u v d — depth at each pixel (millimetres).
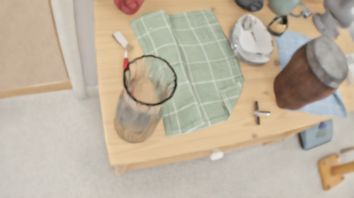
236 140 536
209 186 1287
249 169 1376
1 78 1182
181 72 539
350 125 1723
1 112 1122
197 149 508
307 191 1417
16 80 1207
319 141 1507
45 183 1075
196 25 617
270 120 576
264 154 1433
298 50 505
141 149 480
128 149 474
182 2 636
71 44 809
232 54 611
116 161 460
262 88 602
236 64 604
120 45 547
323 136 1514
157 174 1246
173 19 605
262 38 621
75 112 1247
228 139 532
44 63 1288
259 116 572
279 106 588
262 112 563
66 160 1149
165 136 501
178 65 544
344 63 465
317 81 462
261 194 1339
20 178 1041
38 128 1161
